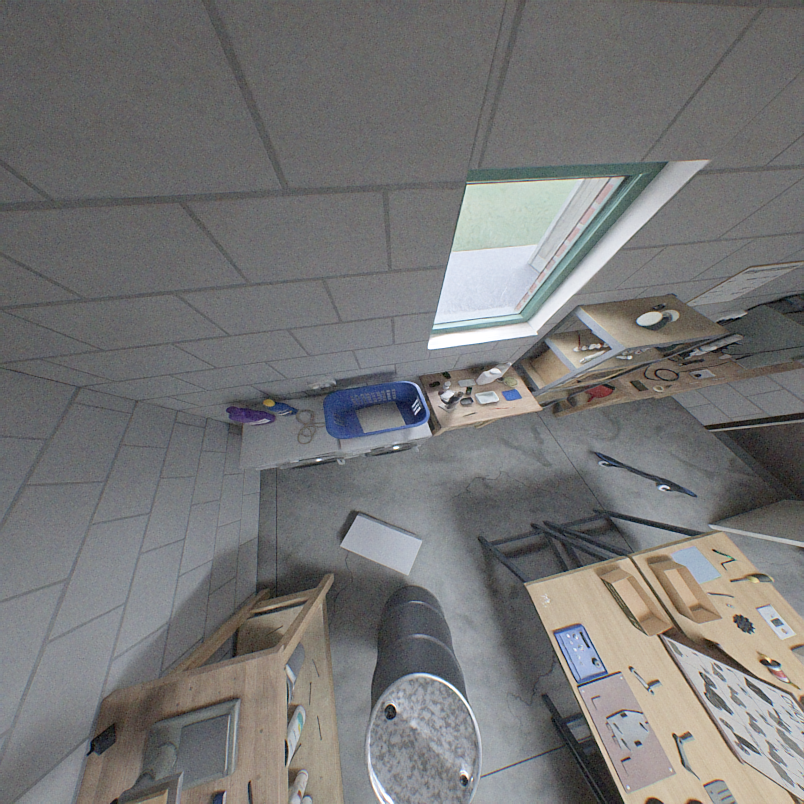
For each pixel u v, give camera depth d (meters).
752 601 0.996
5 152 0.342
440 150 0.436
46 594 0.719
